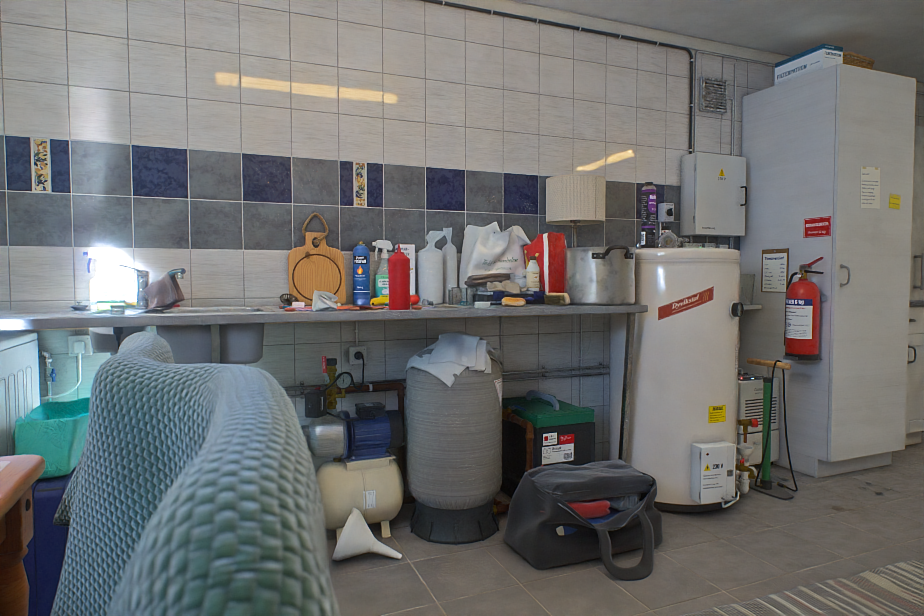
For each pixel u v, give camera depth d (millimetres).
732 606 1847
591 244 3103
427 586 1993
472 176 2829
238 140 2426
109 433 631
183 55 2336
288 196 2510
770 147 3292
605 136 3111
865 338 3071
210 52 2373
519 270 2798
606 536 2069
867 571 2066
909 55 3539
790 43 3355
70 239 2216
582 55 3036
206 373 602
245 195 2444
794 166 3158
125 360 672
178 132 2340
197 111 2363
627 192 3177
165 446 588
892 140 3091
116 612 242
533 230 2967
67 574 657
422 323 2762
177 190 2347
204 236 2391
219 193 2406
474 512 2345
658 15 2996
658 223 3265
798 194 3139
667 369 2560
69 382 2233
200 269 2390
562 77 2996
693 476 2540
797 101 3135
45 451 1761
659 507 2611
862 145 3003
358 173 2619
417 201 2729
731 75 3425
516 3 2840
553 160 2995
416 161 2720
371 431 2381
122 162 2271
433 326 2783
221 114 2397
